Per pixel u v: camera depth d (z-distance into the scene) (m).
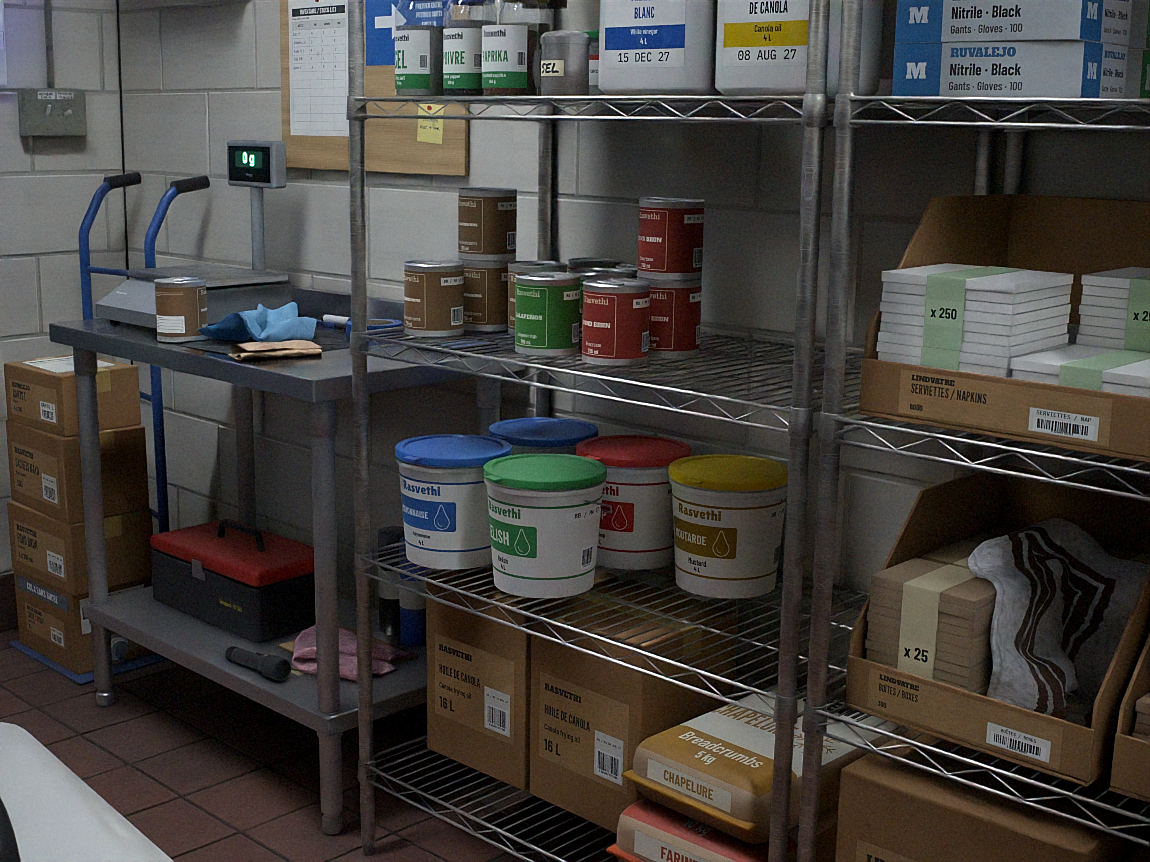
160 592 3.156
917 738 1.938
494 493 2.244
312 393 2.406
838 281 1.719
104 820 0.337
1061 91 1.595
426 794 2.416
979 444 1.619
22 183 3.497
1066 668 1.779
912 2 1.707
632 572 2.655
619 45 1.948
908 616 1.773
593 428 2.577
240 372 2.545
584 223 2.614
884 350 1.737
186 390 3.625
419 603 2.910
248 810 2.727
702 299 2.452
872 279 2.218
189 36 3.400
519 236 2.734
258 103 3.246
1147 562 1.869
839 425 1.754
